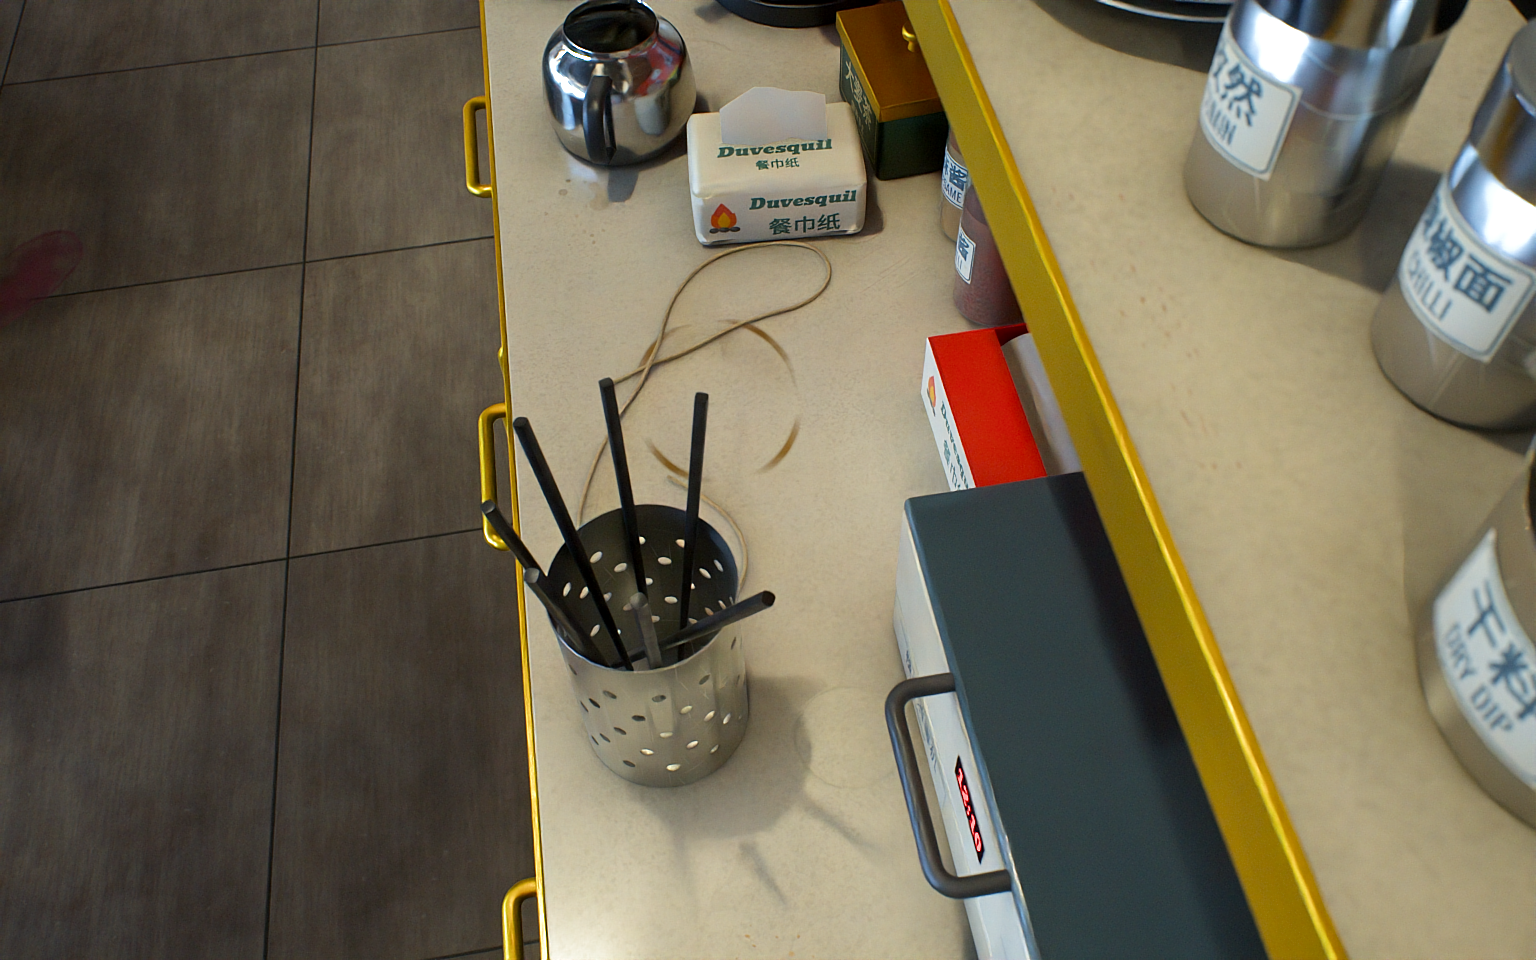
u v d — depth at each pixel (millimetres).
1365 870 303
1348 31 352
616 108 1020
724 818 749
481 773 1671
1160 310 407
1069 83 472
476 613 1808
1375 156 391
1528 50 319
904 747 620
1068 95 468
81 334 2133
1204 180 420
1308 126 380
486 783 1662
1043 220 431
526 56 1164
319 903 1578
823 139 995
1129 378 391
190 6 2654
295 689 1747
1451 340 358
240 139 2408
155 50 2571
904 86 1005
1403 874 303
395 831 1628
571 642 732
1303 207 403
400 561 1861
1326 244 421
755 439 907
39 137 2426
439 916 1565
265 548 1880
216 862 1611
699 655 647
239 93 2486
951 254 1007
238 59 2548
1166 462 373
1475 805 312
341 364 2081
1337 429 378
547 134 1101
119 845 1627
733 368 946
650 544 725
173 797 1662
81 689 1755
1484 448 373
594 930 714
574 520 872
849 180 974
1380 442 375
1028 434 829
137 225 2281
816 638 815
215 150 2392
